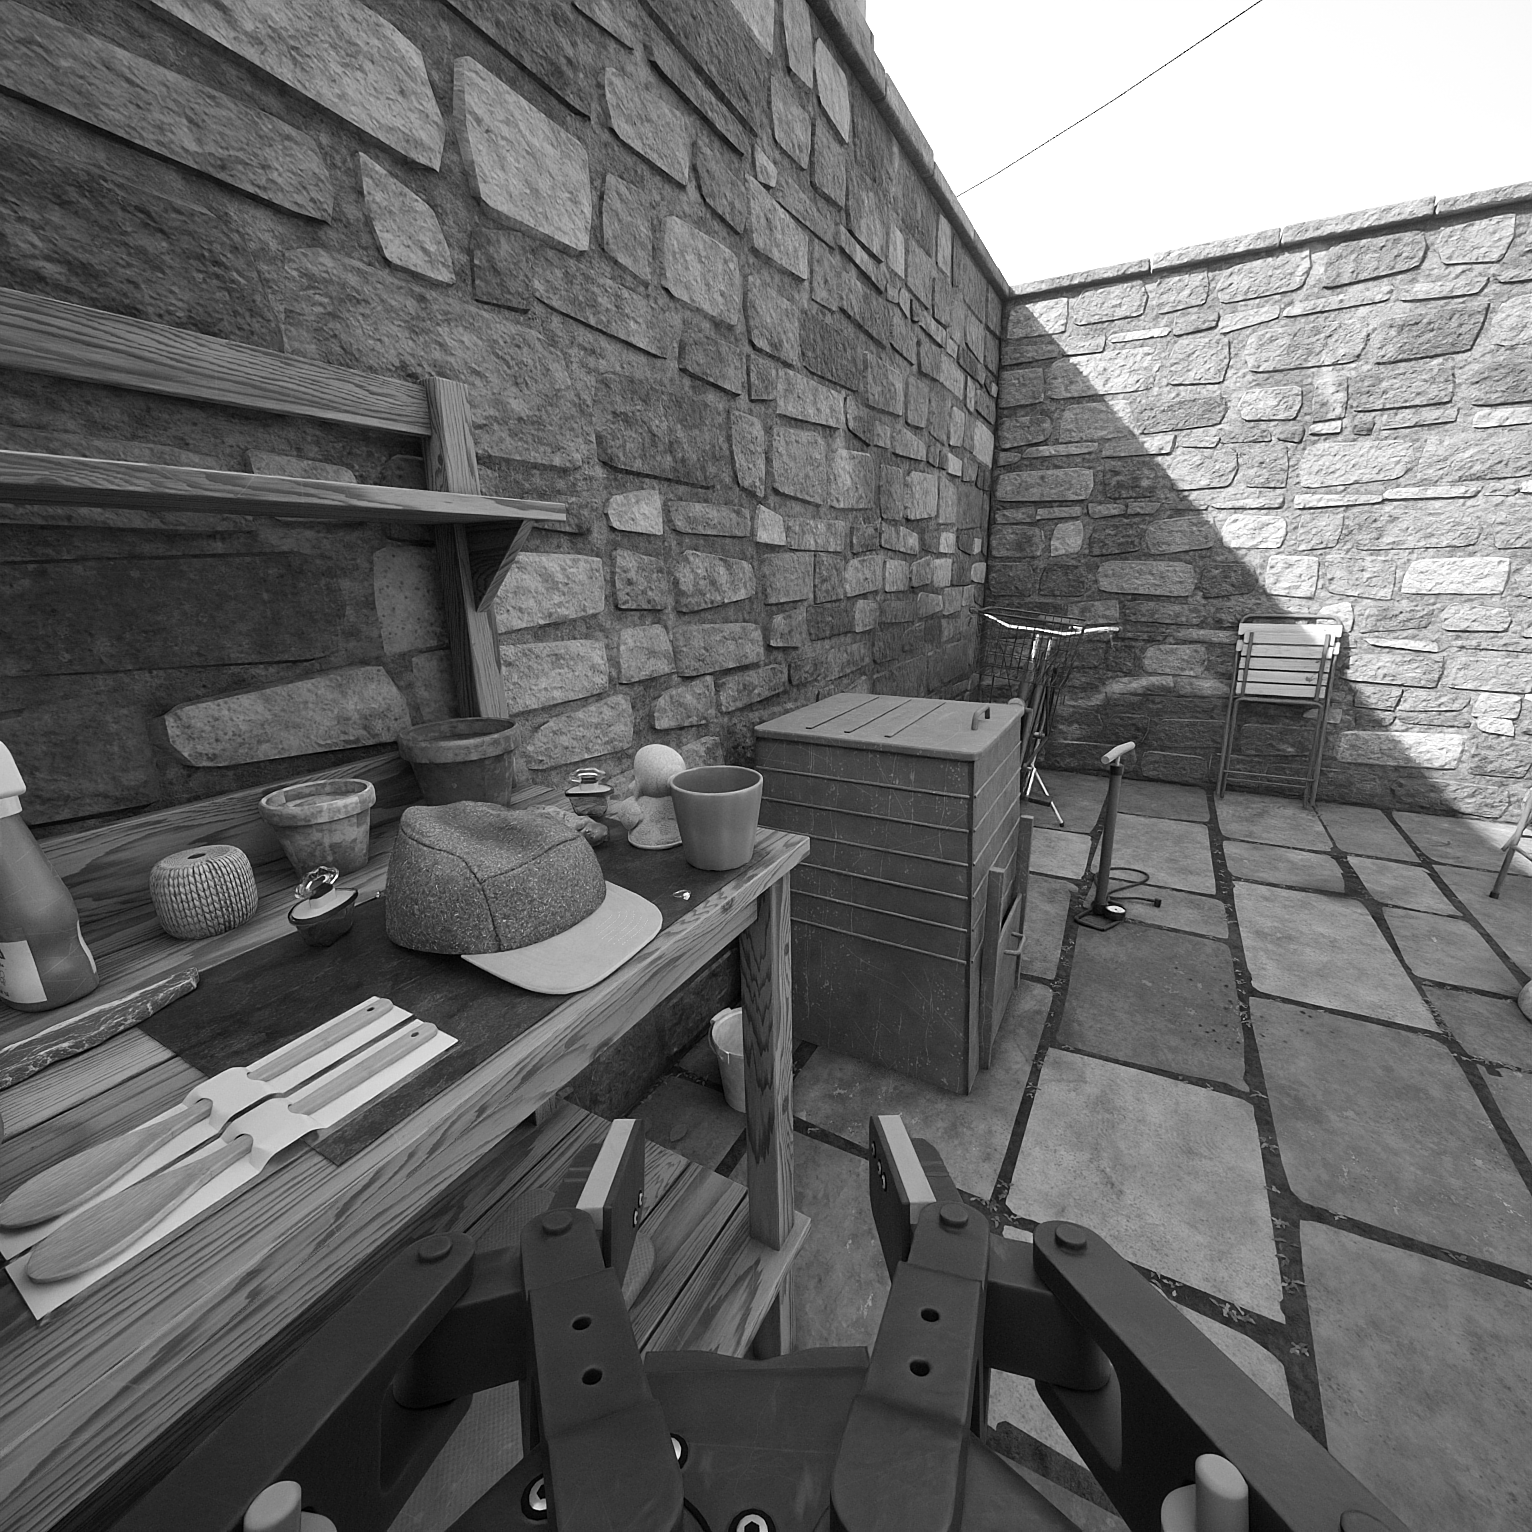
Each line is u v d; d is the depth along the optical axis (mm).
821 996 1728
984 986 1612
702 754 1648
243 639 798
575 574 1231
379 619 940
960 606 3569
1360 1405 993
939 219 2637
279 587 823
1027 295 3542
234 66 735
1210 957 2120
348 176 844
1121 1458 98
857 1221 1284
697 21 1334
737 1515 73
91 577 680
